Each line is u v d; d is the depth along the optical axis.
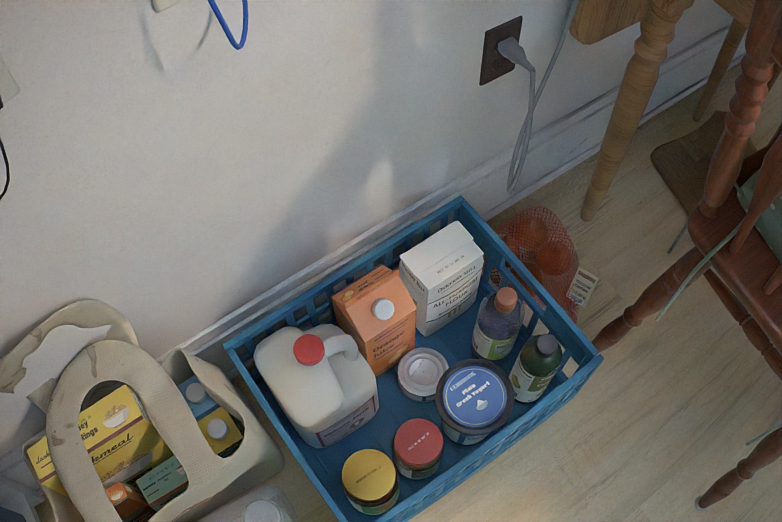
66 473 0.827
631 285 1.259
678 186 1.354
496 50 0.925
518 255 1.211
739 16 0.705
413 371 1.147
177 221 0.820
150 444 0.946
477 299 1.240
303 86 0.767
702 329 1.210
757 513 1.036
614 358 1.193
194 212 0.827
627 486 1.083
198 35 0.614
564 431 1.136
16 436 0.951
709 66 1.460
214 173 0.794
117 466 0.933
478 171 1.186
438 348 1.201
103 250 0.771
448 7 0.800
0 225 0.630
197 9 0.587
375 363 1.112
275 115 0.779
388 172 1.032
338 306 1.035
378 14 0.741
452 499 1.090
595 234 1.313
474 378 1.021
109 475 0.940
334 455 1.118
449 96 0.964
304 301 1.044
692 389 1.157
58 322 0.804
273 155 0.836
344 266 1.148
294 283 1.105
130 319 0.917
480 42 0.899
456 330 1.216
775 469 1.071
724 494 0.979
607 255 1.291
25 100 0.539
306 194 0.948
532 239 1.260
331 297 1.049
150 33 0.576
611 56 1.160
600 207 1.342
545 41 0.992
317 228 1.037
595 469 1.101
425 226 1.102
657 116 1.454
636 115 1.007
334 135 0.879
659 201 1.346
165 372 0.931
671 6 0.783
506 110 1.095
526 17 0.912
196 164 0.761
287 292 1.114
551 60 0.956
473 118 1.053
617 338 1.104
